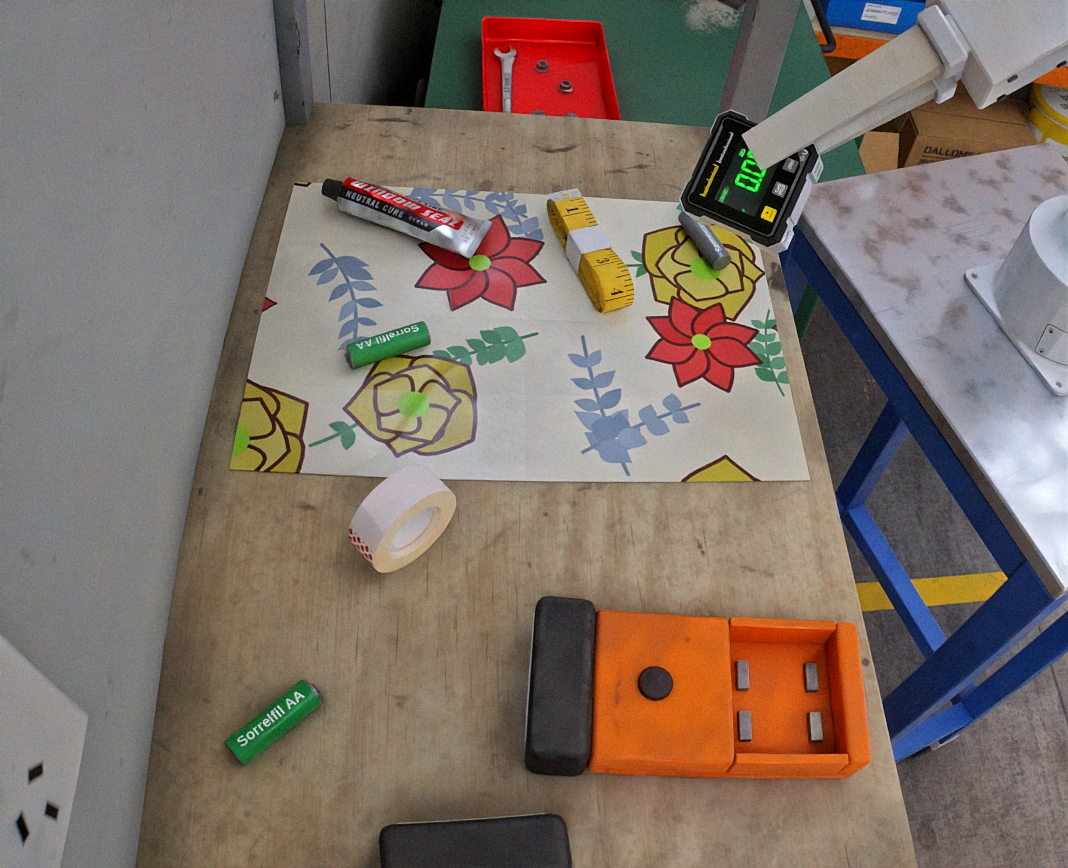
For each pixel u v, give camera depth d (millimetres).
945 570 1533
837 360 1812
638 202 662
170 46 385
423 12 1966
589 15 1305
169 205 402
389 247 584
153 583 374
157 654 370
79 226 300
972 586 1520
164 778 340
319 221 586
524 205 636
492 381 532
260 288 540
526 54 1207
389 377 518
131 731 327
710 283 622
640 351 571
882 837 396
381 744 380
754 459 534
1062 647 973
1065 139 2010
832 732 419
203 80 441
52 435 278
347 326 535
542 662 391
